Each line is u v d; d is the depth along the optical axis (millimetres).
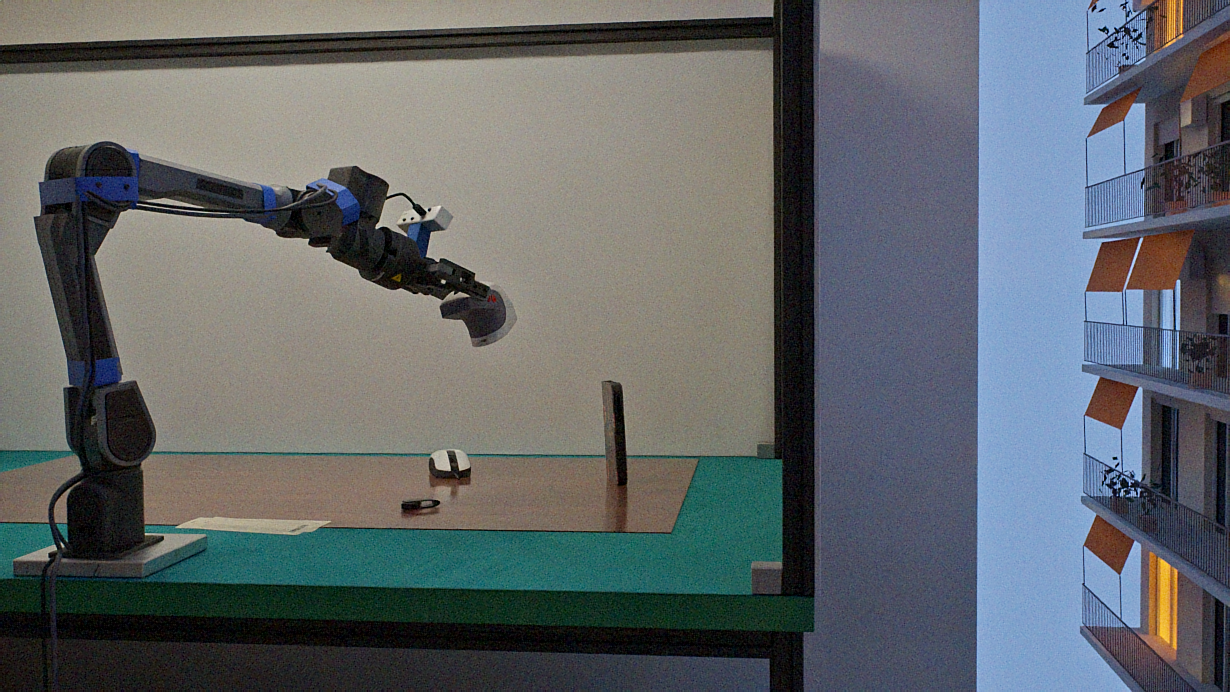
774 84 2083
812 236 1152
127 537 1322
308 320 2236
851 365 2189
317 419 2242
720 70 2123
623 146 2150
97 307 1300
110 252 2278
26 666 2430
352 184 1555
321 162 2220
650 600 1186
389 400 2223
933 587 2187
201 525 1542
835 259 2185
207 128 2244
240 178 2240
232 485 1864
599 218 2161
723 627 1179
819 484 1161
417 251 1613
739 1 2188
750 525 1521
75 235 1274
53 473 2007
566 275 2173
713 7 2194
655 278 2153
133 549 1308
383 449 2229
